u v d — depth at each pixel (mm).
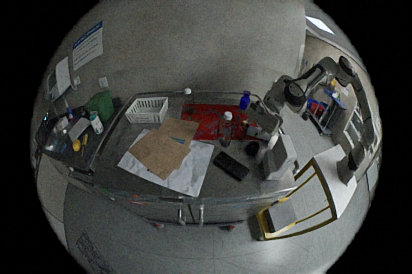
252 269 745
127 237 916
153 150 512
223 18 488
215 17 484
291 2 219
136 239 927
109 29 396
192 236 1039
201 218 514
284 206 1007
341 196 300
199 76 791
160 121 618
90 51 461
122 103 895
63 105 722
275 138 594
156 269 719
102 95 672
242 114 708
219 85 843
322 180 403
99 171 420
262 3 343
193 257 880
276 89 471
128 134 573
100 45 467
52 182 621
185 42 611
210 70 761
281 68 709
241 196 405
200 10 443
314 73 307
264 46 608
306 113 2359
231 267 794
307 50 2286
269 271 676
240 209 584
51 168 669
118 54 587
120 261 655
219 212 607
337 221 816
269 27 491
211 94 895
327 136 2153
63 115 802
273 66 708
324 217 984
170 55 668
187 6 413
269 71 741
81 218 838
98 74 653
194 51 660
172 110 709
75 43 275
